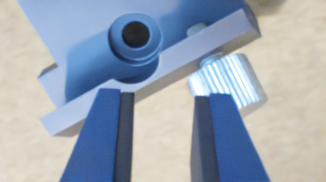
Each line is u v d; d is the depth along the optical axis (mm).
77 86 152
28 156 169
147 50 151
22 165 170
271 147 166
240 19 134
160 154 167
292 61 159
